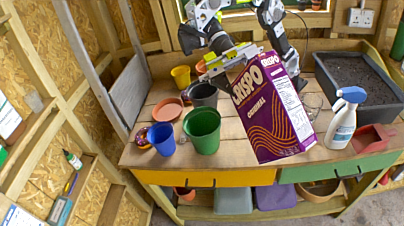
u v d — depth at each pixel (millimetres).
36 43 568
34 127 479
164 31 883
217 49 483
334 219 1008
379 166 551
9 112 409
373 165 548
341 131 475
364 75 621
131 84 838
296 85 771
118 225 1020
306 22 760
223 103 809
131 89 833
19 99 500
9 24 396
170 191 1206
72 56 781
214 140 585
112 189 987
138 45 912
